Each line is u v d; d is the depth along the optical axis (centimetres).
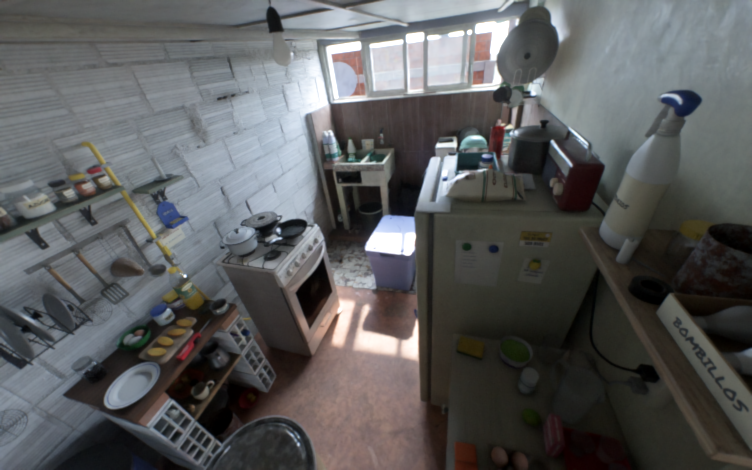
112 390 114.9
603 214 77.7
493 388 93.4
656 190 52.6
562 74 147.8
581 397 88.1
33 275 107.3
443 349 130.0
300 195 270.5
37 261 107.5
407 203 308.6
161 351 127.4
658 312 46.8
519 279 95.6
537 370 96.7
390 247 233.1
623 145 88.7
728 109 54.6
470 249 93.8
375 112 296.7
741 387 33.0
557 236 83.0
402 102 283.9
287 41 232.2
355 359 200.2
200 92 164.2
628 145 86.0
